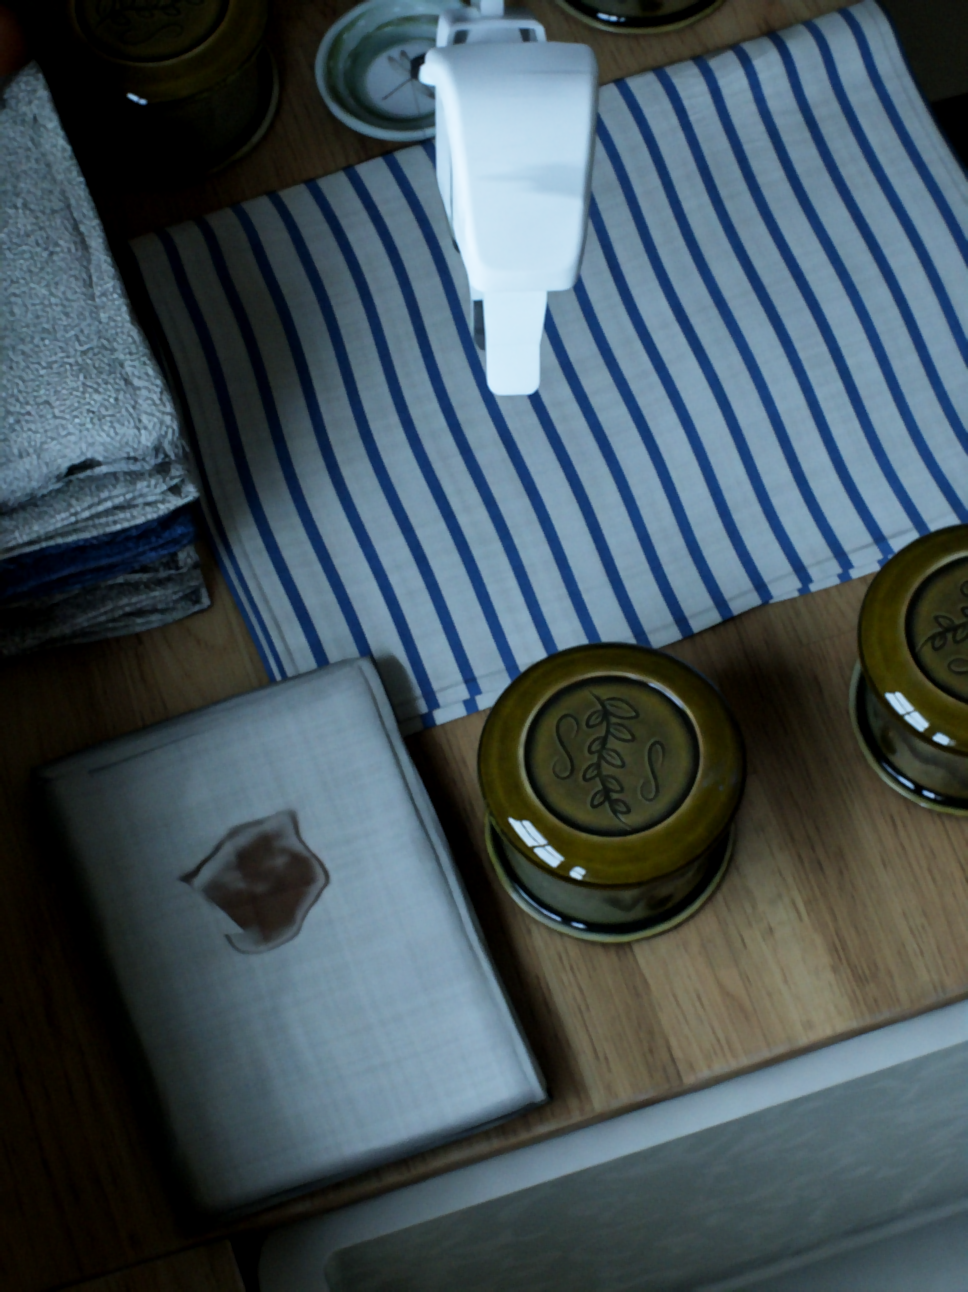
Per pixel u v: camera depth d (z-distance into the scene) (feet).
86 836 4.971
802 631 5.195
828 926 4.983
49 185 5.062
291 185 5.565
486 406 5.369
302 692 5.078
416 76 3.758
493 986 4.868
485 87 3.503
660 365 5.395
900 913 4.990
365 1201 4.865
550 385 5.383
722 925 4.988
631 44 5.680
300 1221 4.854
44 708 5.164
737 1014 4.927
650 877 4.748
